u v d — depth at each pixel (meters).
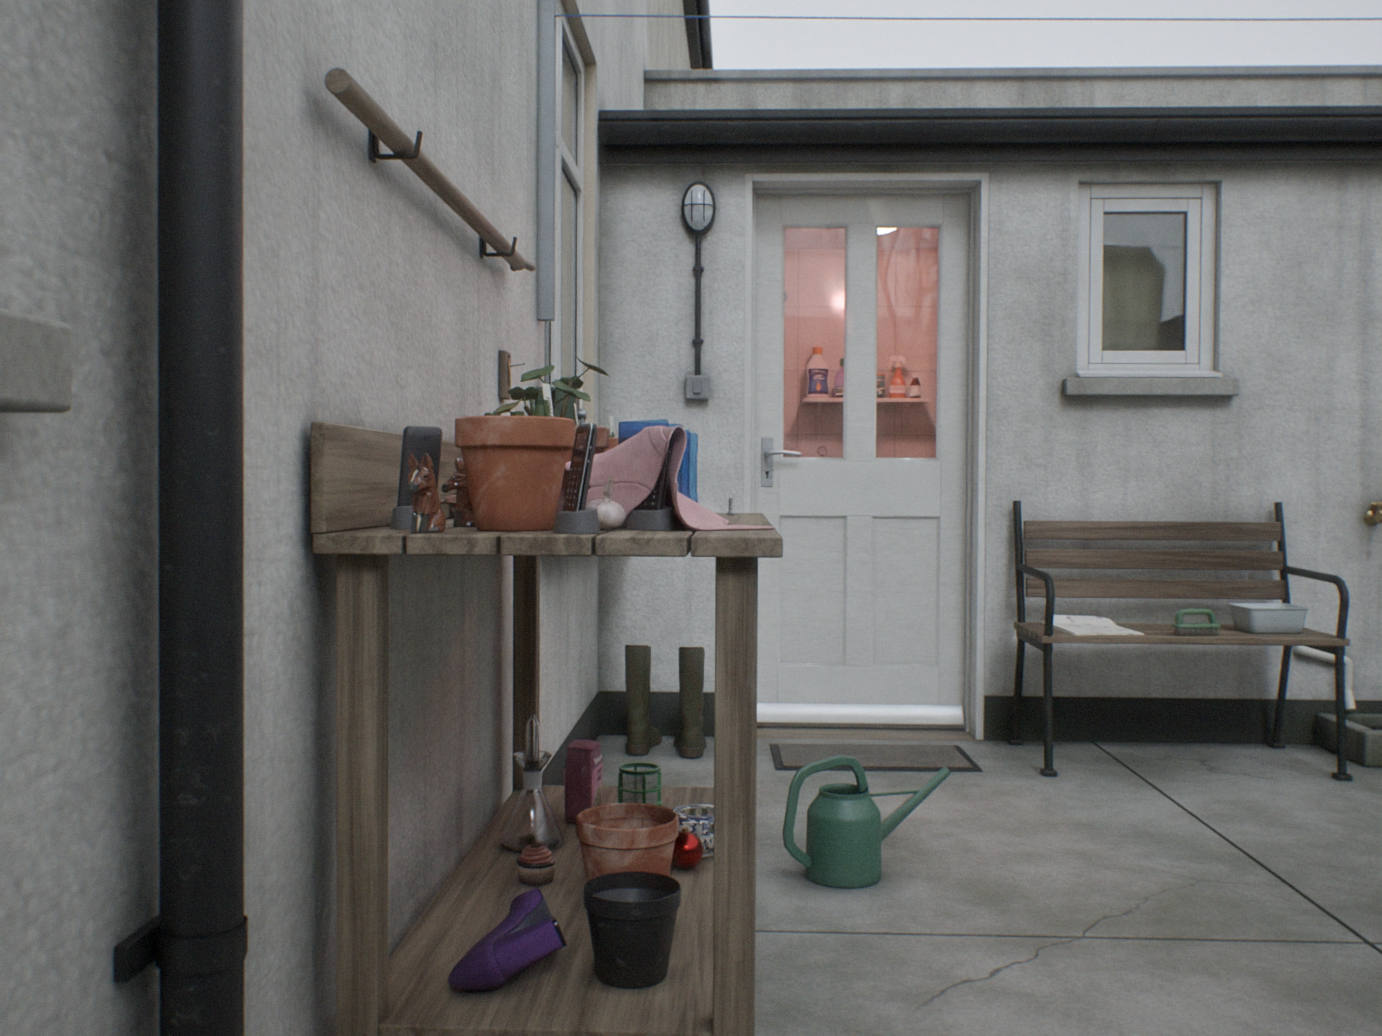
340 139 1.569
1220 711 4.414
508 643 2.736
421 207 1.968
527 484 1.534
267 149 1.328
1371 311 4.372
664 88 6.410
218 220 1.029
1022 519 4.432
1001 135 4.246
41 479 0.902
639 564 4.489
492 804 2.569
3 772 0.858
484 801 2.488
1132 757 4.180
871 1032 2.063
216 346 1.029
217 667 1.035
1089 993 2.227
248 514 1.283
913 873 2.912
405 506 1.586
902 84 6.362
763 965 2.348
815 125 4.252
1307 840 3.204
